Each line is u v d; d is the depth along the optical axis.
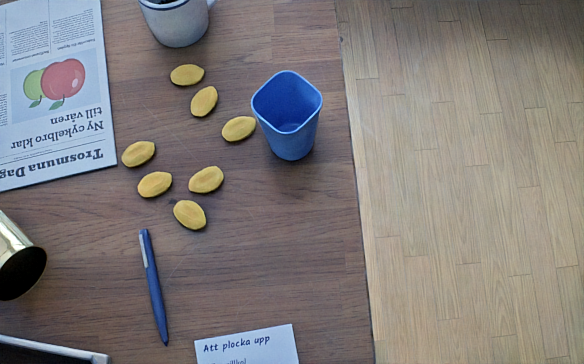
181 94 0.907
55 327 0.804
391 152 2.013
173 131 0.889
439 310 1.847
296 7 0.948
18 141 0.888
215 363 0.778
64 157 0.877
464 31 2.150
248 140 0.880
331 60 0.916
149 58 0.929
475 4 2.185
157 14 0.858
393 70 2.108
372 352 0.782
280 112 0.858
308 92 0.806
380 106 2.066
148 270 0.814
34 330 0.803
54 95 0.910
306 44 0.927
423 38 2.145
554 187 1.956
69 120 0.896
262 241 0.833
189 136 0.886
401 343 1.820
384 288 1.875
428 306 1.852
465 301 1.852
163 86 0.913
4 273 0.823
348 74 2.108
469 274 1.878
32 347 0.615
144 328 0.801
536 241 1.902
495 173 1.978
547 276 1.865
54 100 0.907
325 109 0.891
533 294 1.849
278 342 0.784
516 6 2.178
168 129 0.890
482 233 1.917
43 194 0.865
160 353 0.790
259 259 0.826
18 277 0.823
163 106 0.902
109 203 0.858
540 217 1.926
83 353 0.613
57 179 0.872
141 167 0.873
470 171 1.983
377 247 1.916
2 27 0.956
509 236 1.911
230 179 0.863
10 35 0.950
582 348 1.789
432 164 1.995
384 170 1.995
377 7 2.191
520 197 1.949
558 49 2.117
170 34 0.898
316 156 0.869
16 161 0.878
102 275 0.825
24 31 0.951
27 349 0.616
